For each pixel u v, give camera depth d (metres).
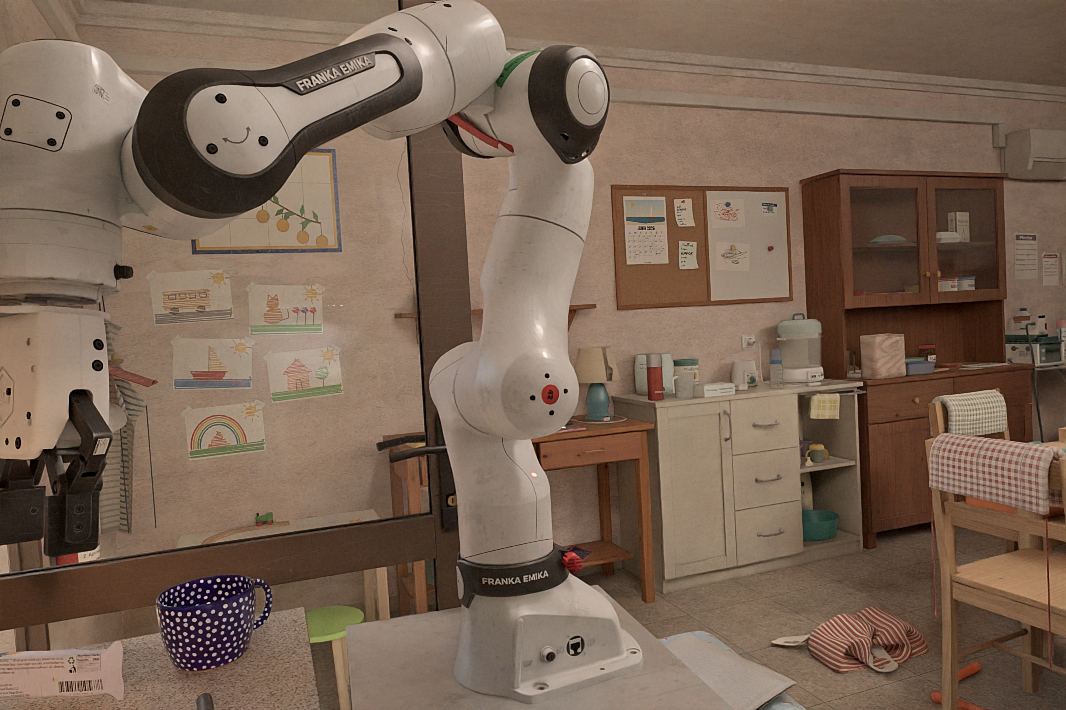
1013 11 3.448
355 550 1.314
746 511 3.475
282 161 0.526
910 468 3.861
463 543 0.844
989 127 4.589
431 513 1.375
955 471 2.033
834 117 4.157
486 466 0.849
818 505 4.017
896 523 3.823
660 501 3.317
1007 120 4.643
